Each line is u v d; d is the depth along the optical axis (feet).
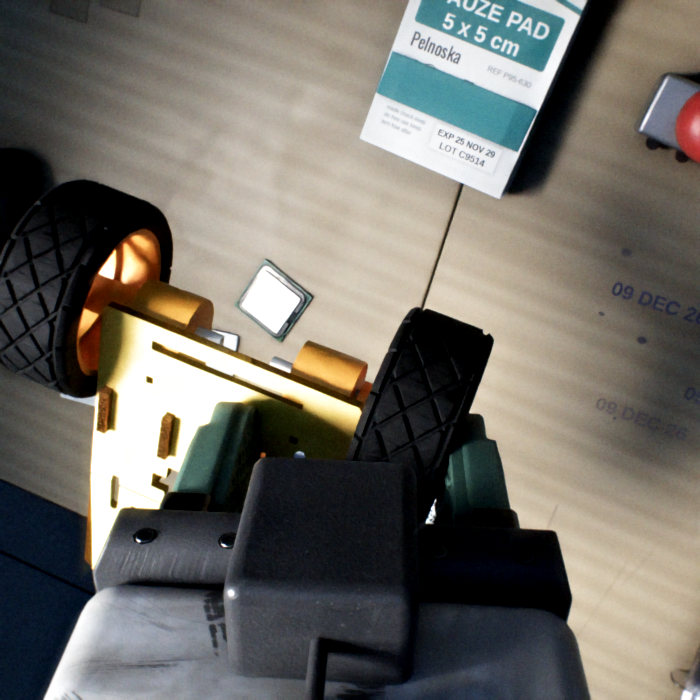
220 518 0.562
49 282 0.725
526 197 1.448
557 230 1.449
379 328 1.593
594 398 1.512
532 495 1.598
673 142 1.258
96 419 0.848
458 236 1.501
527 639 0.475
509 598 0.509
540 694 0.443
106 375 0.813
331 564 0.429
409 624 0.419
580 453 1.548
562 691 0.445
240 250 1.631
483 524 0.588
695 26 1.304
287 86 1.515
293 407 0.755
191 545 0.539
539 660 0.462
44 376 0.772
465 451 0.669
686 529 1.530
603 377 1.496
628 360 1.475
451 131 1.361
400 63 1.354
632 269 1.431
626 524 1.560
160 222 0.835
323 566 0.428
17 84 1.670
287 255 1.606
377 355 1.609
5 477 1.964
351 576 0.422
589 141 1.394
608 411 1.511
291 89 1.514
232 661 0.442
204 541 0.543
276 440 0.782
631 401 1.494
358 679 0.441
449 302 1.540
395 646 0.426
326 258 1.585
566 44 1.282
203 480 0.629
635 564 1.577
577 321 1.482
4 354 0.770
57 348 0.738
